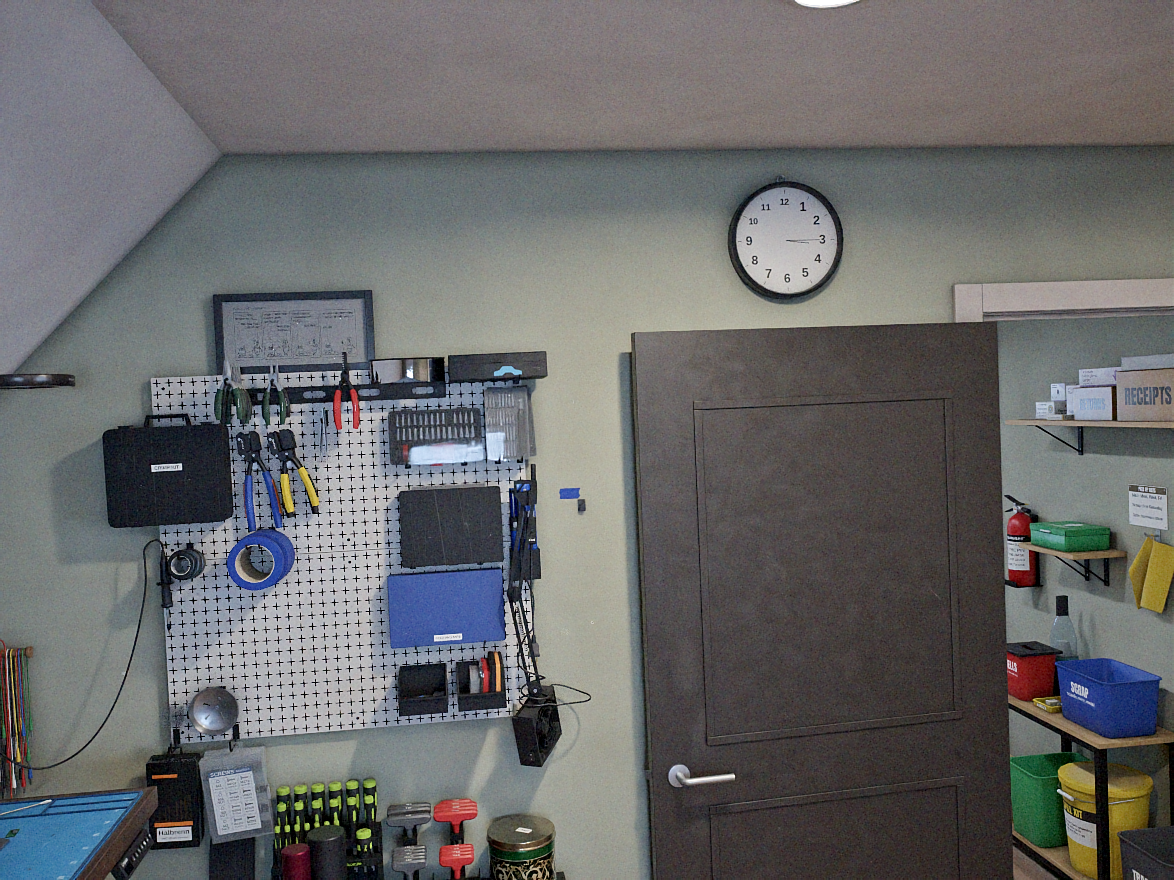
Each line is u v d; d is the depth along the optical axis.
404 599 2.250
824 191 2.428
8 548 2.206
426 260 2.308
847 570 2.372
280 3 1.440
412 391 2.290
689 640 2.305
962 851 2.440
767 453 2.329
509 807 2.367
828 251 2.409
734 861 2.338
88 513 2.226
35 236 1.801
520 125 2.111
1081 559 3.756
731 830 2.335
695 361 2.292
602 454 2.373
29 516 2.210
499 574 2.278
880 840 2.404
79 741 2.236
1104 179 2.522
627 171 2.363
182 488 2.164
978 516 2.431
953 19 1.616
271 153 2.247
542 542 2.360
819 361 2.347
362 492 2.281
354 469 2.278
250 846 2.256
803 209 2.398
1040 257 2.505
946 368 2.406
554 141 2.250
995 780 2.456
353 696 2.291
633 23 1.574
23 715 2.196
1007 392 4.531
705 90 1.928
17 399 2.201
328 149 2.234
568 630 2.374
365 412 2.278
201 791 2.239
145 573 2.188
